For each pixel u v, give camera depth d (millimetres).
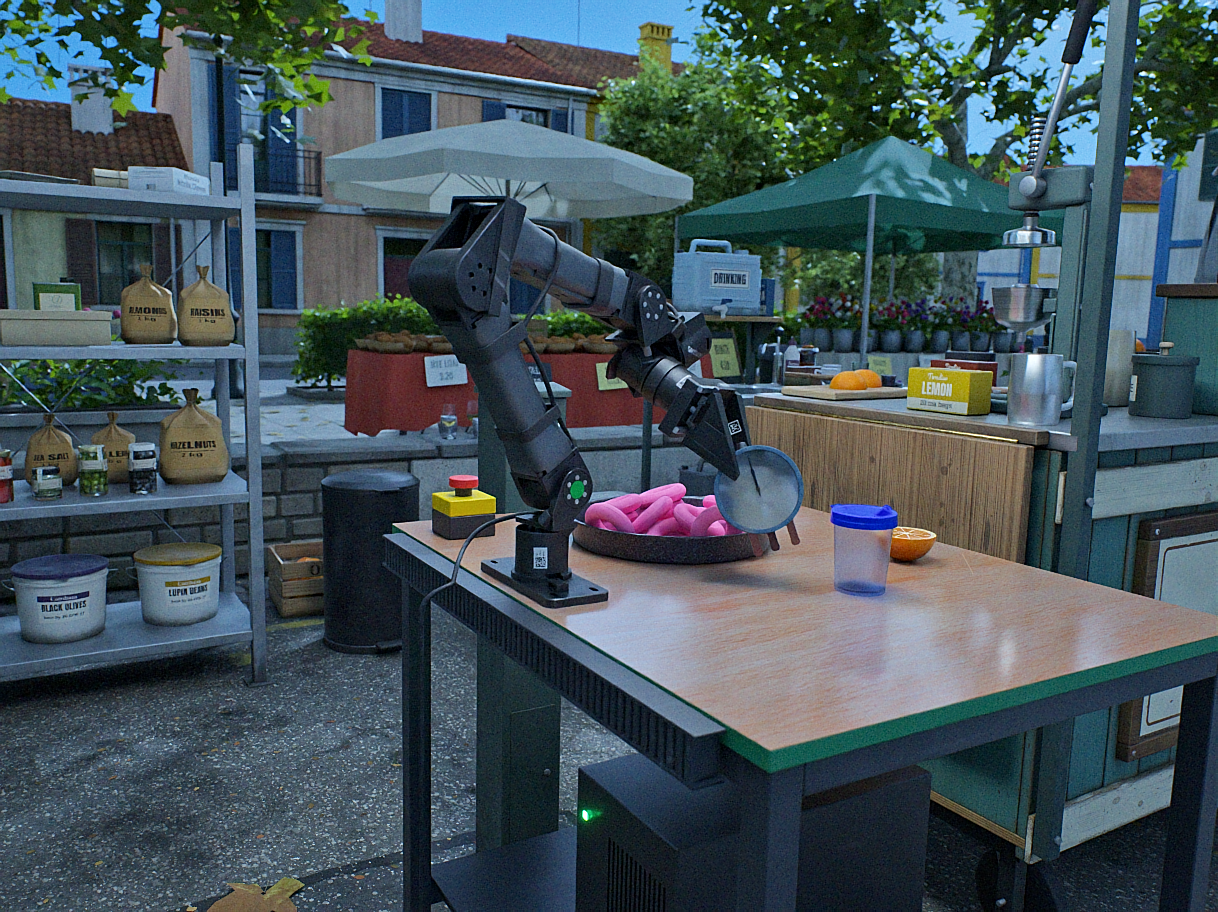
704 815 1153
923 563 1284
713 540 1242
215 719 2608
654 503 1303
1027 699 867
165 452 2838
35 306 2753
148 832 2045
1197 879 1082
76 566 2741
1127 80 1388
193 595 2860
